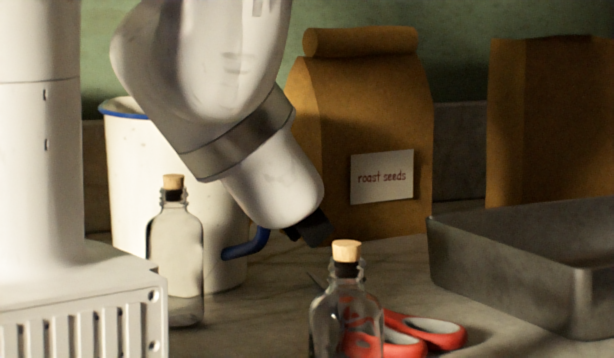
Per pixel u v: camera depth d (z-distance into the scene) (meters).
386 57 1.136
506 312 0.898
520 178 1.169
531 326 0.876
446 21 1.279
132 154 0.920
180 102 0.730
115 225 0.951
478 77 1.306
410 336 0.810
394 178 1.121
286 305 0.921
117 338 0.636
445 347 0.815
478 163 1.304
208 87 0.718
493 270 0.902
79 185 0.667
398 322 0.842
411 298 0.942
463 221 0.993
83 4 1.121
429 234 0.967
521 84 1.156
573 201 1.046
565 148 1.174
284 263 1.042
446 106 1.277
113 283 0.637
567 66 1.161
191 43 0.714
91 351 0.627
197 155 0.785
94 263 0.674
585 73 1.169
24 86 0.628
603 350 0.825
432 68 1.281
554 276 0.842
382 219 1.126
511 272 0.883
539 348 0.828
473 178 1.304
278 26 0.733
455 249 0.940
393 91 1.125
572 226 1.047
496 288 0.902
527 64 1.144
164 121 0.780
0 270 0.638
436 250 0.962
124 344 0.639
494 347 0.829
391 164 1.117
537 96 1.154
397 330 0.824
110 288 0.629
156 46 0.730
